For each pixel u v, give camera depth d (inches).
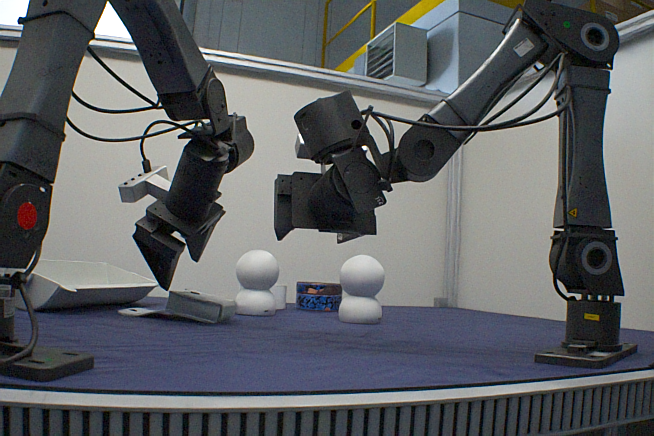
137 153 50.48
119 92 50.13
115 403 12.81
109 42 49.09
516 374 19.55
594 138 24.07
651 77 38.58
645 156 38.98
